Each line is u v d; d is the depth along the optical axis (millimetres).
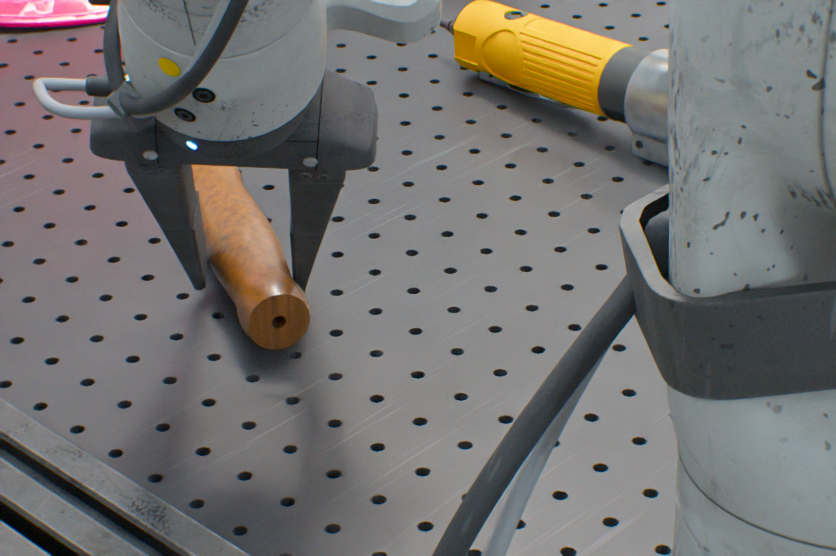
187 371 852
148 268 930
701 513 386
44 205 987
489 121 1062
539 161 1020
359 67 1127
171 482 782
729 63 326
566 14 1189
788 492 359
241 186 939
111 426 817
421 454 795
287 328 856
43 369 855
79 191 1000
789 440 357
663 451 794
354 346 867
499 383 840
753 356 350
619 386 836
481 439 804
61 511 699
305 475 784
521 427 388
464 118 1066
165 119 713
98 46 1159
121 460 795
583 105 1041
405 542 746
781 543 366
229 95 687
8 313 897
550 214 973
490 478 388
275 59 681
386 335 875
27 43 1165
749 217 345
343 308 896
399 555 739
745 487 364
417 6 718
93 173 1017
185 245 854
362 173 1012
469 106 1079
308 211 818
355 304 898
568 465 787
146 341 874
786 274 357
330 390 837
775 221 350
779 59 321
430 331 877
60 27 1185
